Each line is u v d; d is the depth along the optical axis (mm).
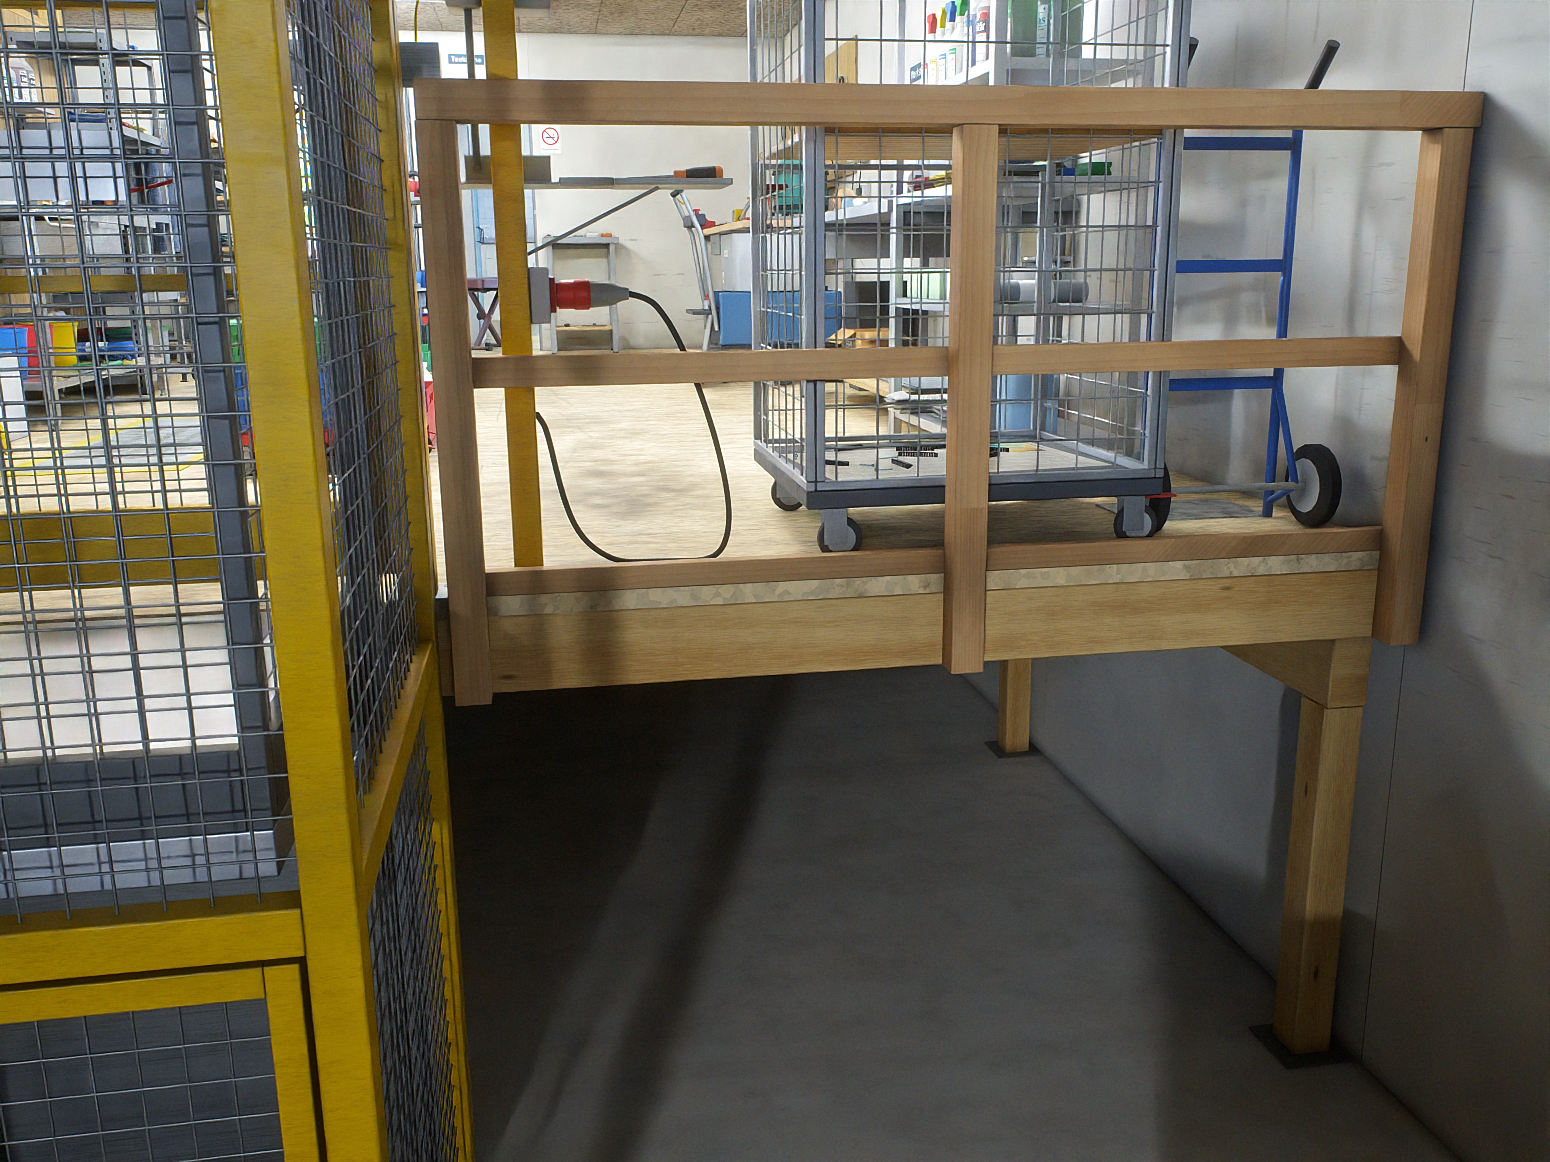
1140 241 3543
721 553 2910
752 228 3268
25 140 2271
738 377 2534
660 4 8549
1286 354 2722
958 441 2568
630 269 10025
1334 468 3033
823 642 2689
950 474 2618
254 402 1303
